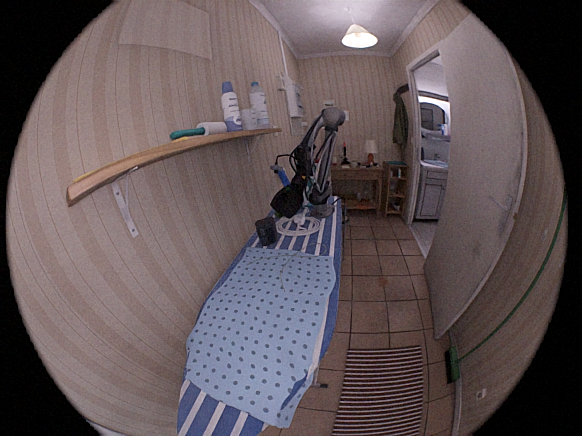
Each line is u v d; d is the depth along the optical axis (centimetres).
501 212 35.0
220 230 61.1
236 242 71.3
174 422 20.4
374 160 228.9
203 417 15.9
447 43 28.7
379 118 195.0
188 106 40.0
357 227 224.1
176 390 29.0
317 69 180.5
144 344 26.0
